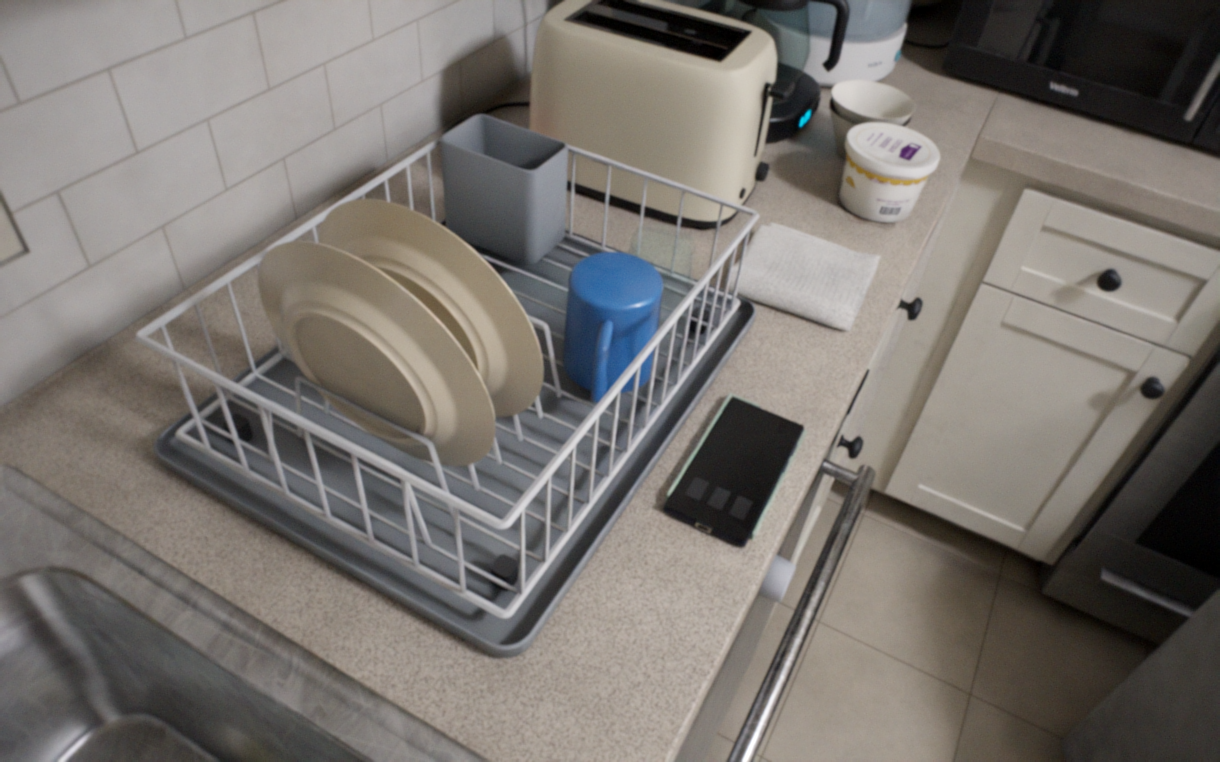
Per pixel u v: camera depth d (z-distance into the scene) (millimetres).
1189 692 1194
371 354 556
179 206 785
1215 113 1215
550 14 927
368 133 981
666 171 942
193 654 571
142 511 642
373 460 532
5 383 697
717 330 814
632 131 929
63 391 721
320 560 626
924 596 1729
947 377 1523
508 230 839
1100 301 1306
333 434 545
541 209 824
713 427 748
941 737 1514
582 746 545
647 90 892
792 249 949
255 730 602
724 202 789
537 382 622
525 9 1168
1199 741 1164
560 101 946
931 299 1468
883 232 1019
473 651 585
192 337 783
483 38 1108
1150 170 1207
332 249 524
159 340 776
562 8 942
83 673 673
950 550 1820
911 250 996
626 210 1001
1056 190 1259
